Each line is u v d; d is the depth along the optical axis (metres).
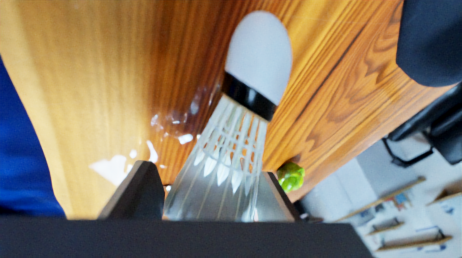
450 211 1.616
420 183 1.810
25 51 0.063
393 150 1.811
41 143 0.092
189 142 0.133
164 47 0.078
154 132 0.113
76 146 0.100
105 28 0.066
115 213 0.052
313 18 0.094
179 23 0.074
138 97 0.092
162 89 0.093
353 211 2.115
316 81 0.135
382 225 2.417
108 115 0.093
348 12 0.099
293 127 0.174
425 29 0.069
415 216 1.987
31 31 0.059
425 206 1.705
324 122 0.192
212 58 0.090
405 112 0.269
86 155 0.108
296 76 0.122
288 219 0.064
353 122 0.222
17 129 0.082
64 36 0.064
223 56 0.092
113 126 0.099
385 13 0.109
